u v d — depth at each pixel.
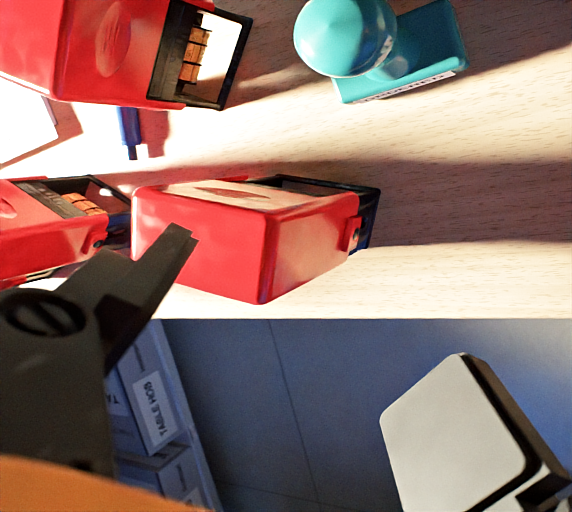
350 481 1.261
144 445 1.211
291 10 0.211
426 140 0.202
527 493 0.078
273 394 1.294
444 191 0.204
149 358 1.250
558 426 0.966
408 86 0.188
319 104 0.218
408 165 0.208
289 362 1.236
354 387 1.166
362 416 1.181
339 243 0.187
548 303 0.199
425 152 0.203
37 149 0.316
